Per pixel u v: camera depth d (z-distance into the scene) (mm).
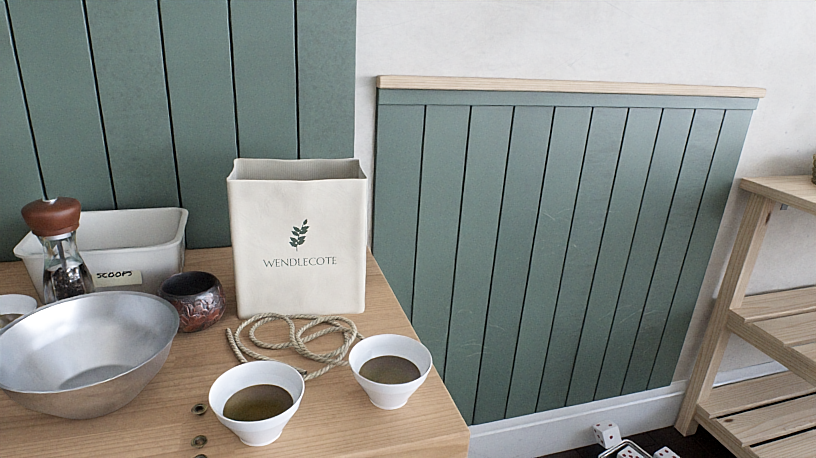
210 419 514
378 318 710
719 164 1202
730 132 1174
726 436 1365
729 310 1328
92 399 460
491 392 1263
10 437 474
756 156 1242
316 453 481
